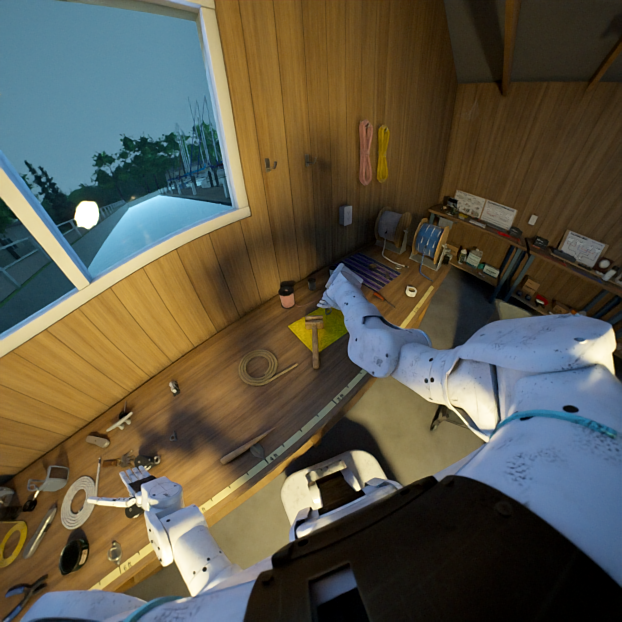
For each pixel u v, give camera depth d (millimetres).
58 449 415
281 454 523
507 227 1713
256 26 308
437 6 557
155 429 550
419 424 1199
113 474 402
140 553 261
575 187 1011
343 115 730
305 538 72
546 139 1000
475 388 175
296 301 1031
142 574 421
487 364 158
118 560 235
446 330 1799
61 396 420
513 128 1160
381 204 1385
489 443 81
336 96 640
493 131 1319
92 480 368
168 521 207
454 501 52
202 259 699
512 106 1046
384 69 674
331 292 581
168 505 247
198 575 150
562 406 60
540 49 570
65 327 386
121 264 485
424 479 80
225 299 873
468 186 1929
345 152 885
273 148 639
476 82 1134
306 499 678
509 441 67
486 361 149
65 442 440
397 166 1275
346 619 81
